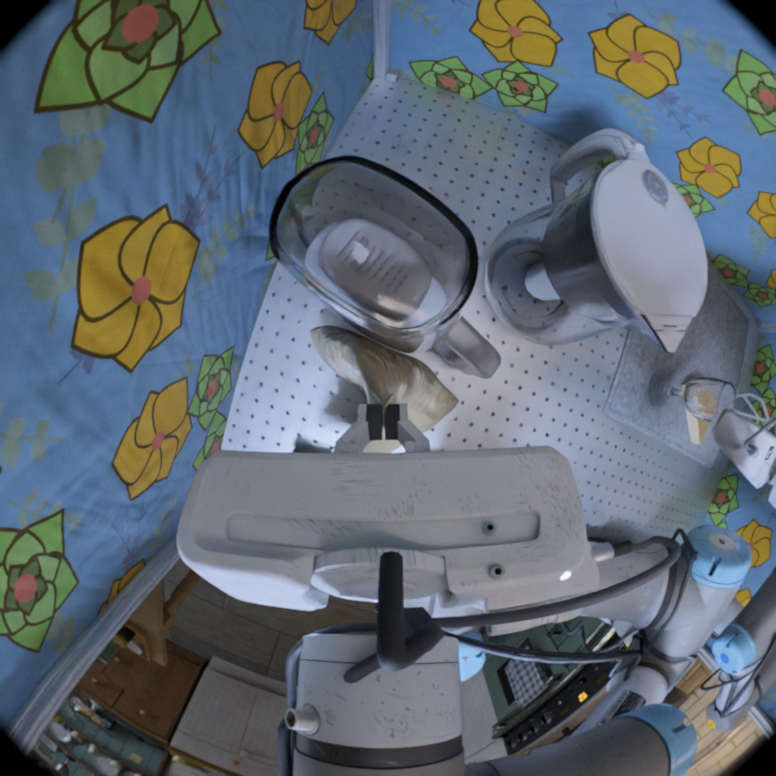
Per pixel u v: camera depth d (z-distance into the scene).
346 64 0.275
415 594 0.135
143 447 0.246
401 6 0.214
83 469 0.163
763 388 0.424
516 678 0.904
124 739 0.639
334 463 0.157
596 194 0.173
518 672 0.914
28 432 0.105
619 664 0.179
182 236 0.204
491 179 0.410
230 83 0.147
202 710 1.046
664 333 0.189
